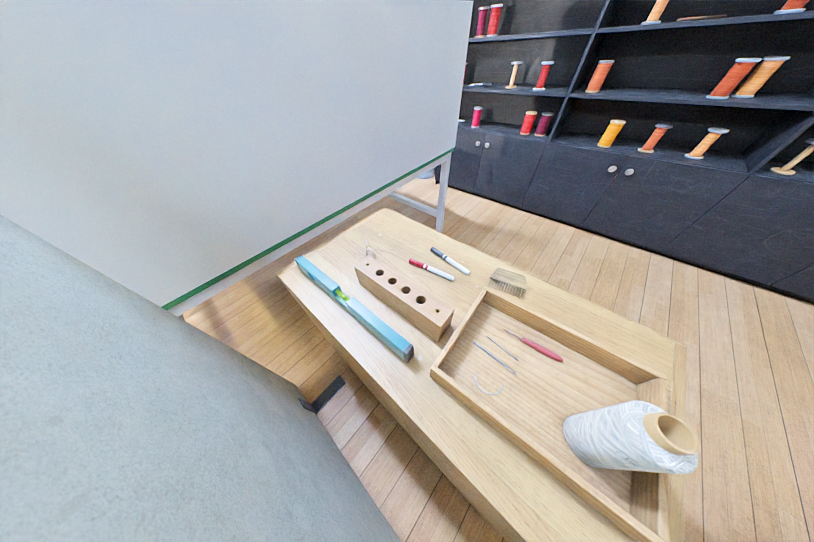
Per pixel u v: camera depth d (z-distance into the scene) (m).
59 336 0.259
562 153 1.592
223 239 0.660
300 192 0.770
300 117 0.659
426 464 0.887
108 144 0.431
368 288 0.522
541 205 1.901
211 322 1.427
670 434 0.217
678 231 1.422
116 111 0.420
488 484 0.291
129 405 0.270
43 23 0.336
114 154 0.442
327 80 0.666
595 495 0.246
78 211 0.442
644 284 1.427
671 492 0.277
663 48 1.271
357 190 0.959
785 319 1.210
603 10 1.144
